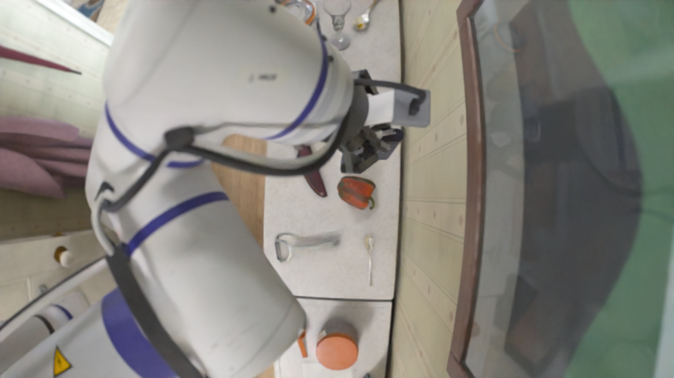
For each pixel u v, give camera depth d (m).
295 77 0.153
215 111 0.135
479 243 0.224
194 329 0.141
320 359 0.595
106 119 0.124
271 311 0.166
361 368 0.694
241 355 0.144
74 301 0.460
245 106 0.143
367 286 0.674
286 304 0.181
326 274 0.674
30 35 0.376
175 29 0.085
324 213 0.674
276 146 0.674
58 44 0.518
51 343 0.097
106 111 0.122
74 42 0.594
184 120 0.128
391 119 0.249
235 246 0.172
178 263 0.144
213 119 0.140
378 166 0.674
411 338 0.508
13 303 0.333
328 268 0.674
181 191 0.160
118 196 0.120
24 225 0.481
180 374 0.133
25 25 0.338
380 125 0.377
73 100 0.671
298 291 0.674
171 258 0.144
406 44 0.663
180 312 0.141
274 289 0.180
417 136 0.560
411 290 0.551
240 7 0.106
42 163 0.509
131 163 0.138
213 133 0.152
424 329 0.428
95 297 0.716
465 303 0.231
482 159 0.224
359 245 0.674
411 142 0.619
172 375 0.139
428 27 0.445
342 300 0.697
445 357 0.315
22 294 0.374
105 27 1.474
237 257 0.169
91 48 0.695
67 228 0.695
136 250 0.142
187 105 0.120
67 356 0.095
